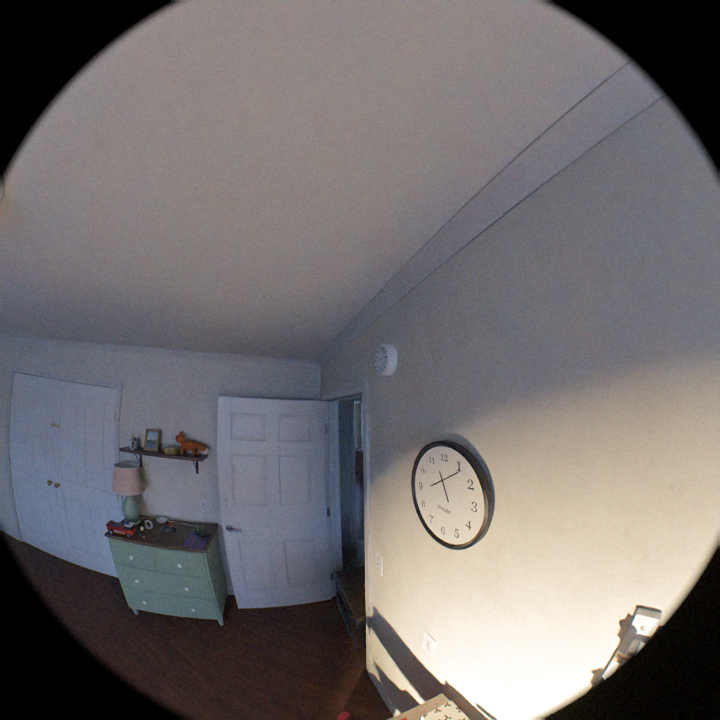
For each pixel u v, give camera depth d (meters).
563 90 0.135
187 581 0.923
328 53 0.155
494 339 0.462
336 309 1.089
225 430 1.562
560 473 0.281
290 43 0.131
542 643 0.152
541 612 0.197
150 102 0.143
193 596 0.892
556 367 0.321
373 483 0.962
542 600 0.210
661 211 0.117
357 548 2.444
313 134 0.302
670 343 0.138
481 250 0.495
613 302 0.222
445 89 0.206
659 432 0.142
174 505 1.382
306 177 0.401
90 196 0.249
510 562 0.311
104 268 0.518
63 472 0.902
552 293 0.329
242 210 0.467
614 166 0.163
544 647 0.143
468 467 0.452
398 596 0.631
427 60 0.161
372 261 0.724
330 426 1.928
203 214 0.449
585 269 0.263
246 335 1.409
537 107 0.188
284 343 1.613
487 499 0.380
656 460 0.137
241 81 0.175
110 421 1.295
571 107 0.157
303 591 1.403
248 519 1.446
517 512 0.339
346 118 0.274
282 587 1.353
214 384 1.797
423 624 0.463
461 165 0.358
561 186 0.273
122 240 0.434
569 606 0.159
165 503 1.351
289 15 0.086
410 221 0.542
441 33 0.113
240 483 1.507
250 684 0.433
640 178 0.129
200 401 1.714
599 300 0.245
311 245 0.634
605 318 0.237
